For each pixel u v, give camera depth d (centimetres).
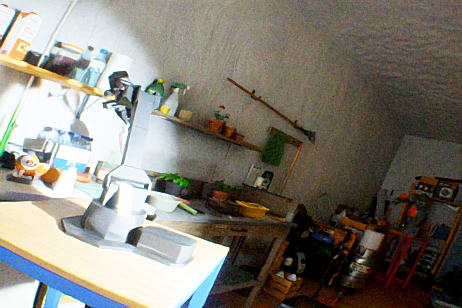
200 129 189.4
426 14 202.3
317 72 294.2
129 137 74.2
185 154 210.2
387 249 541.3
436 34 223.1
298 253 314.3
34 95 133.0
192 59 190.3
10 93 125.0
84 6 134.8
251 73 231.9
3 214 59.3
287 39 249.4
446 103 356.1
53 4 124.5
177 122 183.1
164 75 180.0
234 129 216.5
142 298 45.2
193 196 215.4
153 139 188.7
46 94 136.8
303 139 314.0
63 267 46.6
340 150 387.7
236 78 222.7
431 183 488.3
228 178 249.5
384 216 542.9
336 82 324.1
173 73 183.9
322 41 285.0
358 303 302.2
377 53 295.8
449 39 222.3
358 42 286.3
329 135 353.0
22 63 106.7
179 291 51.7
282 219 211.9
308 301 275.8
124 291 45.6
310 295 294.9
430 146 544.8
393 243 502.8
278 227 214.1
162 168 200.2
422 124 476.5
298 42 260.7
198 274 62.4
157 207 137.9
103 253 58.1
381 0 206.0
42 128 140.2
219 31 198.1
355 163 438.9
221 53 205.4
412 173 552.1
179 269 62.1
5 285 89.4
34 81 130.9
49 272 46.6
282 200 235.7
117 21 149.2
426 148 548.1
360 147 433.4
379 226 458.2
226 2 193.9
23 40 107.5
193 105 202.5
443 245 489.0
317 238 321.1
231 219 168.9
